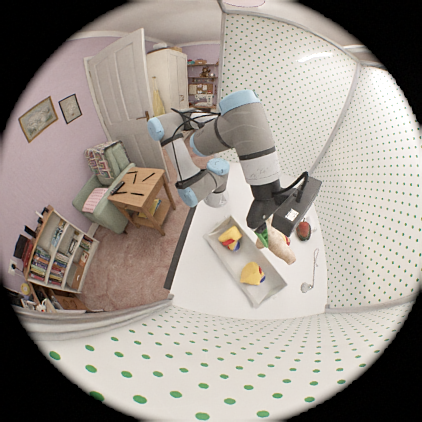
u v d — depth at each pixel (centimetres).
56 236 60.3
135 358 5.1
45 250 47.4
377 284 11.6
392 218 12.0
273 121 51.9
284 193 16.8
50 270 43.9
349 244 31.2
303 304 33.1
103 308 76.8
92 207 91.1
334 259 37.7
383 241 14.6
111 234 129.0
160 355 7.3
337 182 43.4
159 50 77.9
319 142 50.7
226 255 44.5
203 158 220.6
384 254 12.9
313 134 48.8
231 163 79.4
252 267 36.7
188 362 7.3
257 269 35.4
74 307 50.6
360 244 25.3
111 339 6.1
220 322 26.5
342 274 30.0
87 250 103.6
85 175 100.7
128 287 97.2
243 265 43.6
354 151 29.8
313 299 33.6
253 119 12.9
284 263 43.9
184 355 8.7
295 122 47.9
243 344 13.8
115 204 93.4
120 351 5.0
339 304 24.3
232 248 43.9
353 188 32.5
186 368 6.1
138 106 88.4
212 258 45.4
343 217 37.7
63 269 63.2
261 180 17.1
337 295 27.7
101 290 88.2
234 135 15.5
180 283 39.4
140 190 90.4
